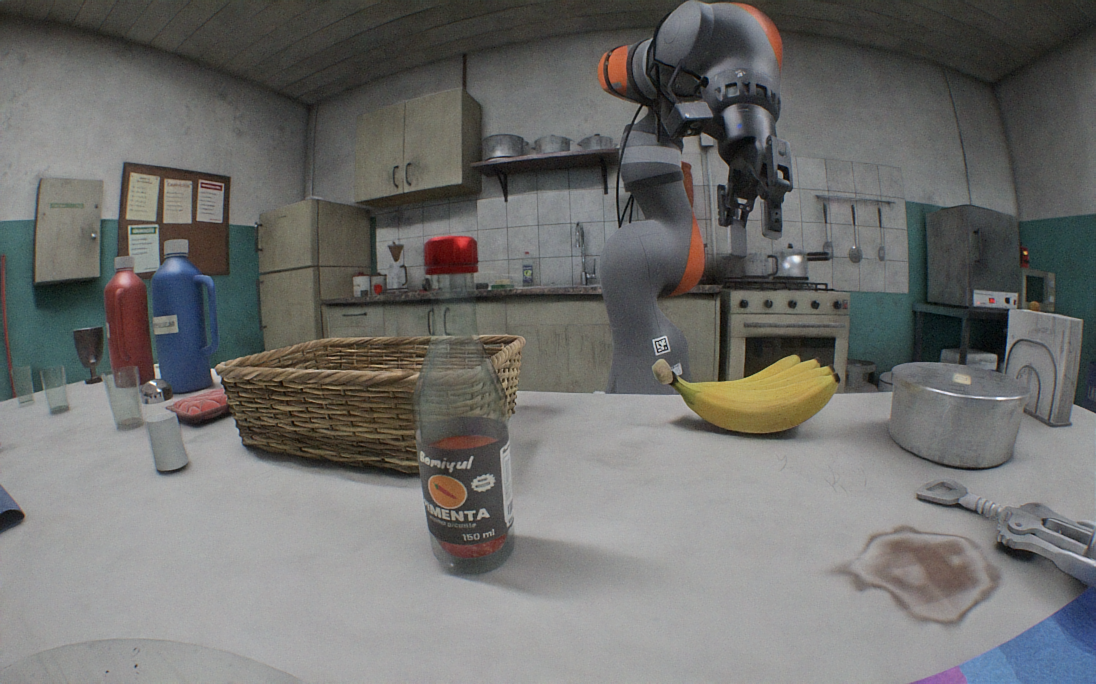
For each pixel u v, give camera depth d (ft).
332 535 0.728
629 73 2.161
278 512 0.790
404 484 0.980
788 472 0.904
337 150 9.095
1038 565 0.247
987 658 0.177
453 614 0.536
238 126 7.046
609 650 0.454
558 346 6.342
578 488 0.951
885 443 0.947
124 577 0.425
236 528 0.694
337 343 1.704
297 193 9.258
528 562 0.673
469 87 7.977
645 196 2.675
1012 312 0.967
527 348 6.481
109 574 0.412
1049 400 0.673
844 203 6.267
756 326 5.191
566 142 7.039
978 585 0.316
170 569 0.501
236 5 4.294
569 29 6.994
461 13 6.241
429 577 0.625
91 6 2.189
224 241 7.162
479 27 6.804
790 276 6.041
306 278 7.304
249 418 1.096
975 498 0.493
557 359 6.375
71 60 2.587
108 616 0.317
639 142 2.501
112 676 0.183
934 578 0.389
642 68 2.021
